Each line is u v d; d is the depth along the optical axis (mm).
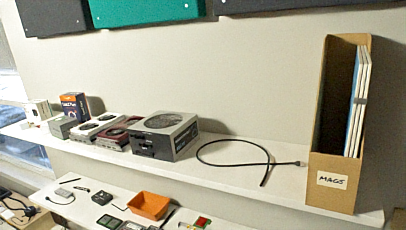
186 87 843
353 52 567
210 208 999
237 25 688
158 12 731
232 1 621
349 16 559
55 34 994
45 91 1259
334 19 575
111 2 797
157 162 706
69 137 892
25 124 1054
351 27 565
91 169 1317
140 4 749
